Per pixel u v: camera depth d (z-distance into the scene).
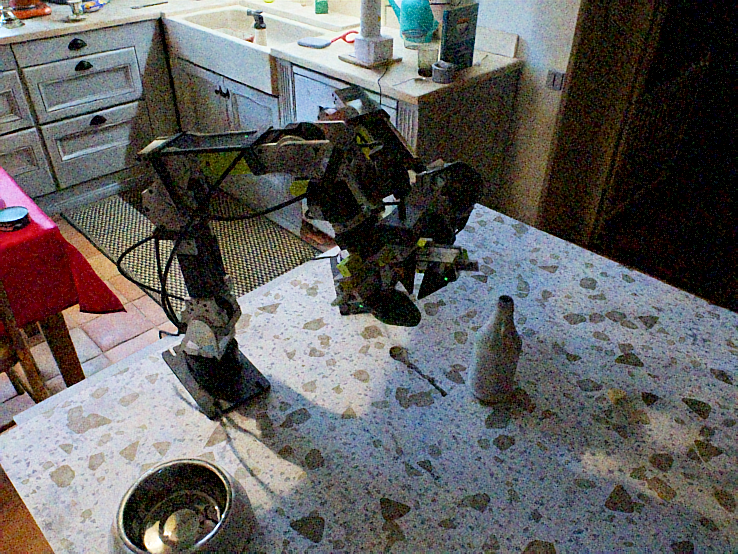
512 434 1.027
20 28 2.719
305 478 0.952
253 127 2.911
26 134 2.852
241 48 2.638
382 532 0.878
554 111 2.376
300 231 2.951
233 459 0.980
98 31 2.890
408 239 0.796
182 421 1.044
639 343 1.218
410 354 1.187
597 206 2.766
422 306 1.311
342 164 0.778
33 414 1.058
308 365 1.159
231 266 2.748
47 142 2.936
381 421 1.048
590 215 2.812
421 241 0.974
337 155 0.769
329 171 0.782
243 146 0.792
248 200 3.202
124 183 3.327
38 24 2.782
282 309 1.299
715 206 3.257
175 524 0.878
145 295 2.582
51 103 2.888
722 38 4.210
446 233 1.004
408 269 0.915
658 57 4.378
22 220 1.574
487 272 1.418
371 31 2.257
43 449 0.994
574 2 2.143
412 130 2.133
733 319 1.283
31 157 2.920
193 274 0.958
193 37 2.892
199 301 0.987
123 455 0.985
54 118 2.910
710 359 1.182
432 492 0.933
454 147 2.342
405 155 1.099
